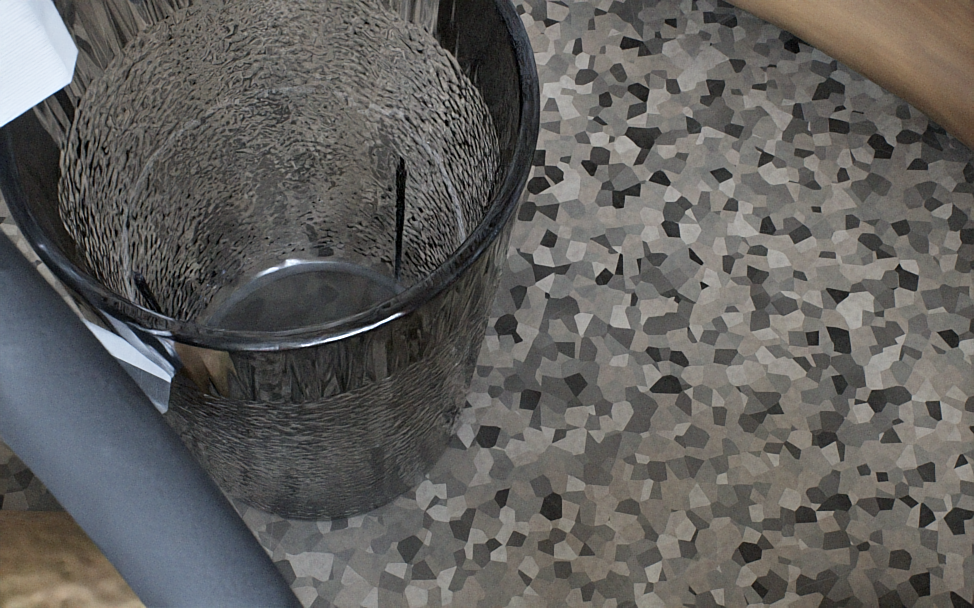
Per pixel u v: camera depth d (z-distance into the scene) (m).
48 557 0.279
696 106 0.372
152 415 0.070
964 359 0.350
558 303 0.352
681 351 0.348
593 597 0.327
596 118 0.370
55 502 0.332
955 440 0.342
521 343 0.348
